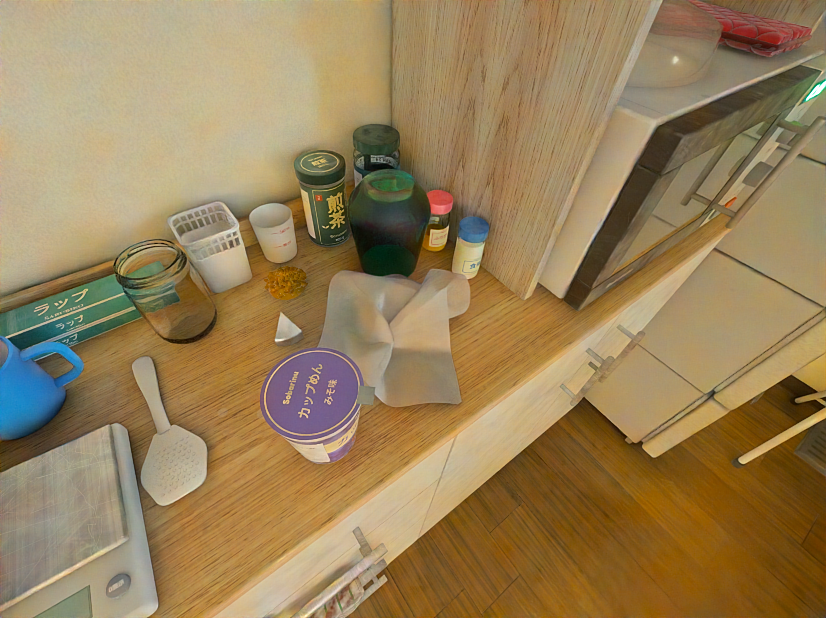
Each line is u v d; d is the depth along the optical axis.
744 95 0.412
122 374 0.461
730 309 0.864
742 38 0.499
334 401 0.332
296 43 0.489
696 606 1.036
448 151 0.557
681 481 1.252
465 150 0.527
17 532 0.326
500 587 1.048
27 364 0.389
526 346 0.510
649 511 1.189
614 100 0.353
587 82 0.356
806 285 0.736
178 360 0.477
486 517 1.161
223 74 0.464
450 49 0.472
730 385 0.940
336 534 0.428
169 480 0.376
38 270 0.481
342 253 0.619
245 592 0.344
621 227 0.427
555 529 1.147
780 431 1.380
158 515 0.364
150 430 0.418
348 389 0.340
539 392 0.645
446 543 1.112
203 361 0.477
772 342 0.824
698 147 0.381
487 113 0.468
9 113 0.378
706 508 1.200
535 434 1.133
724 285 0.852
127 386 0.451
